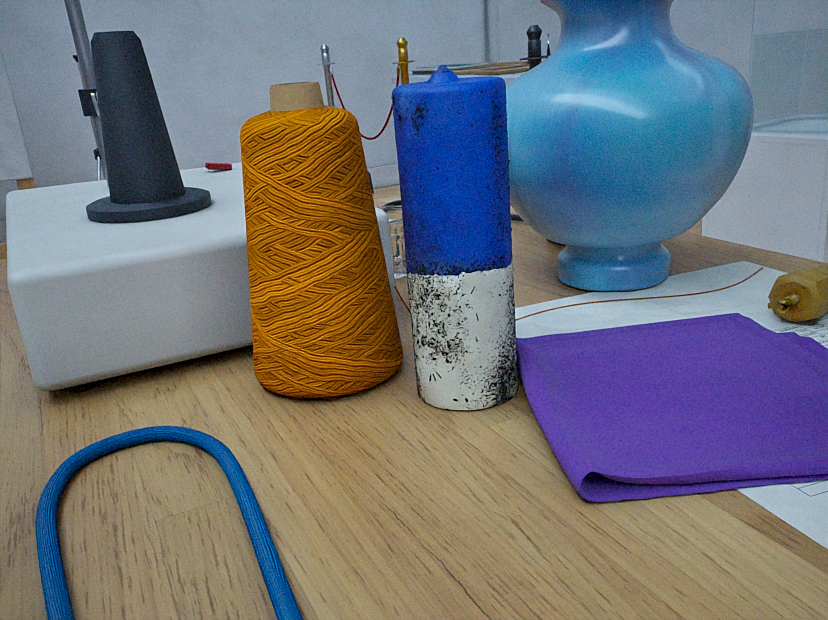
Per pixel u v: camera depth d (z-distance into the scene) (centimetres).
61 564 32.9
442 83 39.8
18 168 373.0
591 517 33.6
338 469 39.0
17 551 35.1
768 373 44.2
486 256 41.2
